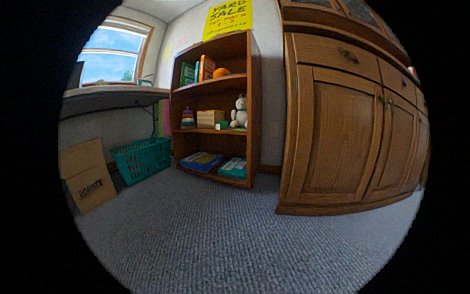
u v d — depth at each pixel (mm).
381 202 243
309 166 377
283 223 412
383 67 129
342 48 206
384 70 131
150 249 194
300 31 253
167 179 734
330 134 320
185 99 813
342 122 293
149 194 520
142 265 106
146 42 713
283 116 771
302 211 427
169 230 325
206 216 456
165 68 1026
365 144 267
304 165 373
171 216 408
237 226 411
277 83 725
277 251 274
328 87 289
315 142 352
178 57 602
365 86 214
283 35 307
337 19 205
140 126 1080
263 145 869
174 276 129
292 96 351
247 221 441
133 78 821
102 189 269
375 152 247
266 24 589
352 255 127
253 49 475
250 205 550
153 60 983
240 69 761
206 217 450
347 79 243
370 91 209
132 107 876
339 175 332
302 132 352
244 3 537
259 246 306
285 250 272
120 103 599
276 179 806
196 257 236
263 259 247
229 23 669
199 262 218
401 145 157
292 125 376
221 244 313
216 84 627
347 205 348
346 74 238
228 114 880
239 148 918
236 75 513
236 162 818
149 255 166
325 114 312
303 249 257
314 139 351
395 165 188
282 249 280
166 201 504
